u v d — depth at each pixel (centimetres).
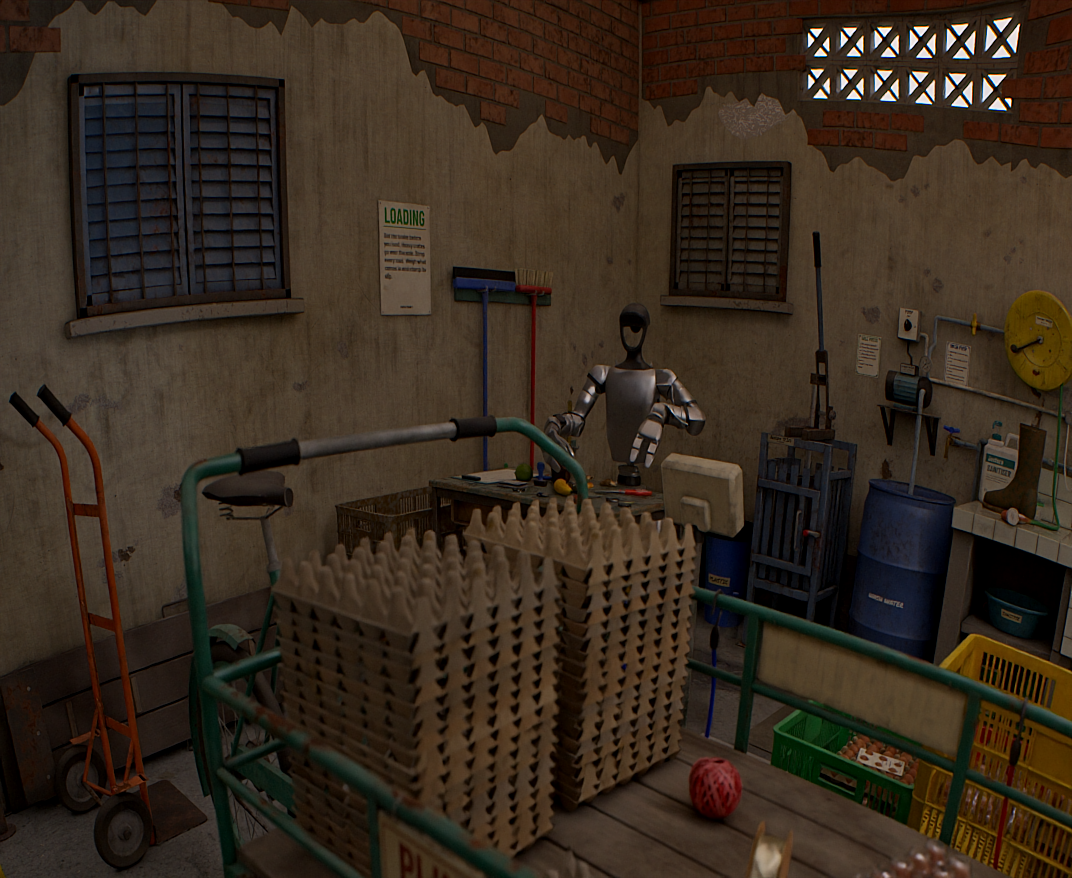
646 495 266.1
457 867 75.6
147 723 291.5
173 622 292.3
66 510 231.0
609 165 387.8
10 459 232.5
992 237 281.2
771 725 324.0
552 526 124.4
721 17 332.7
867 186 317.4
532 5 315.5
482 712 101.8
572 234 385.2
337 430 324.4
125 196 227.8
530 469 279.8
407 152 302.1
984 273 291.0
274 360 293.1
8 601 247.0
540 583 104.5
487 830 109.2
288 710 111.8
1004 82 247.6
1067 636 271.5
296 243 282.4
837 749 246.4
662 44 363.4
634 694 129.3
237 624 311.9
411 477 360.7
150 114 221.7
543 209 365.8
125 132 218.1
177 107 227.3
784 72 322.9
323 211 285.5
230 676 113.7
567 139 361.2
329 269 296.6
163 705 295.3
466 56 302.9
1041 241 263.9
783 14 308.6
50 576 255.7
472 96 313.6
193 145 237.5
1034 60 236.1
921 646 339.6
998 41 245.1
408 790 97.1
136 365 254.4
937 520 315.7
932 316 318.2
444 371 355.2
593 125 369.5
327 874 116.6
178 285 253.2
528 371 393.5
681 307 417.7
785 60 319.4
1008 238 275.5
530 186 355.1
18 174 199.4
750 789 137.3
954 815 120.7
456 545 115.5
